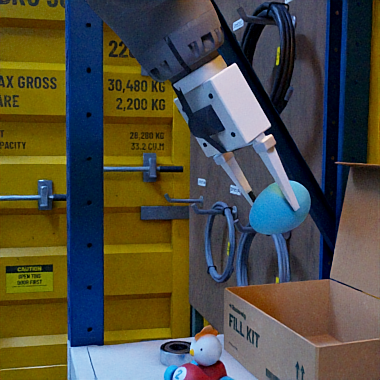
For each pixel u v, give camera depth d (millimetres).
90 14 956
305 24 1359
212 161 2045
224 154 675
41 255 2437
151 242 2569
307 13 1349
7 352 2439
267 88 1576
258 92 1108
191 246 2318
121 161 2488
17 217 2433
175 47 578
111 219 2521
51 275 2452
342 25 1108
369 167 987
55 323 2505
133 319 2580
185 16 572
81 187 976
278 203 639
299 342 742
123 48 2471
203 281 2168
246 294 997
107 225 2519
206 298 2134
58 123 2438
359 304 968
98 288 998
